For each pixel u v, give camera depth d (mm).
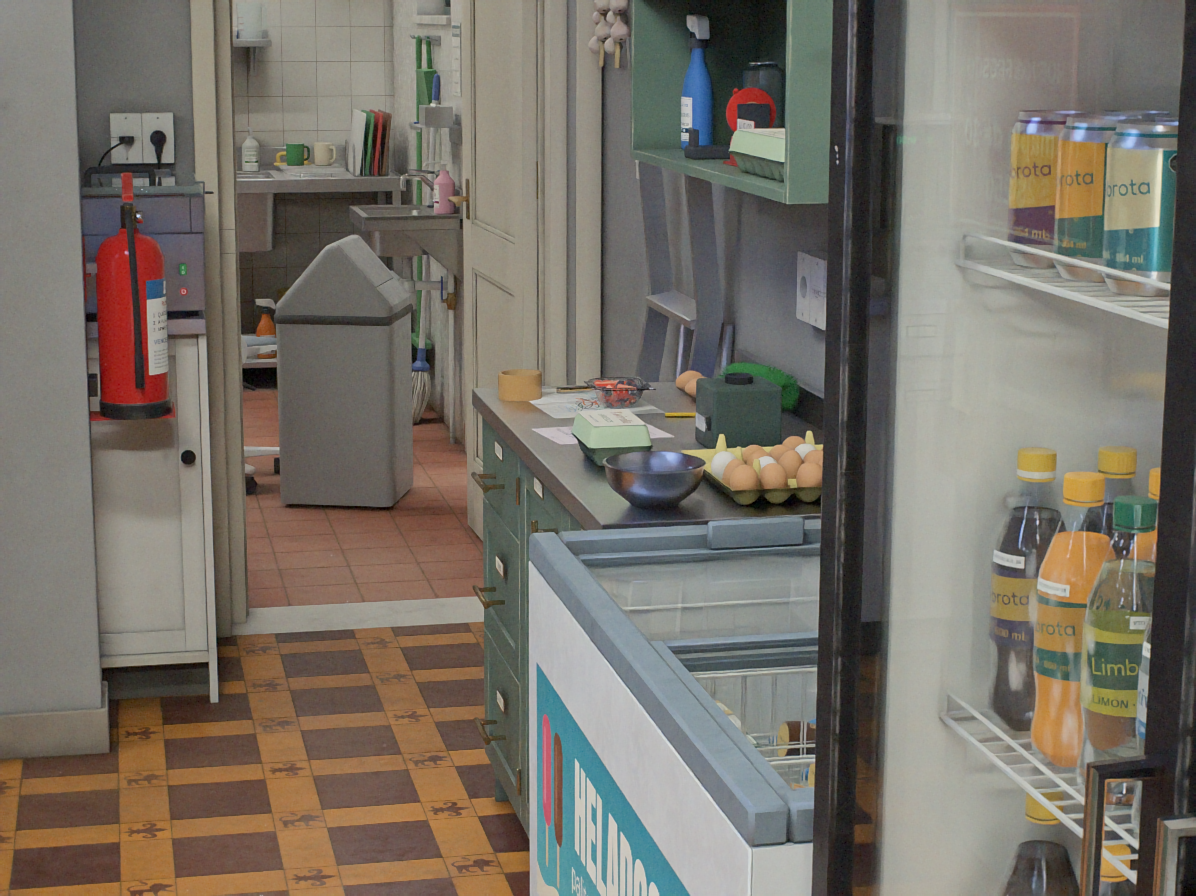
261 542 6571
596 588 2764
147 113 5260
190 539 4993
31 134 4433
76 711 4672
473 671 5302
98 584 4975
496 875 4053
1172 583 1237
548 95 5634
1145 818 1280
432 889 3986
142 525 4971
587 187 5554
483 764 4649
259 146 9479
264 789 4493
